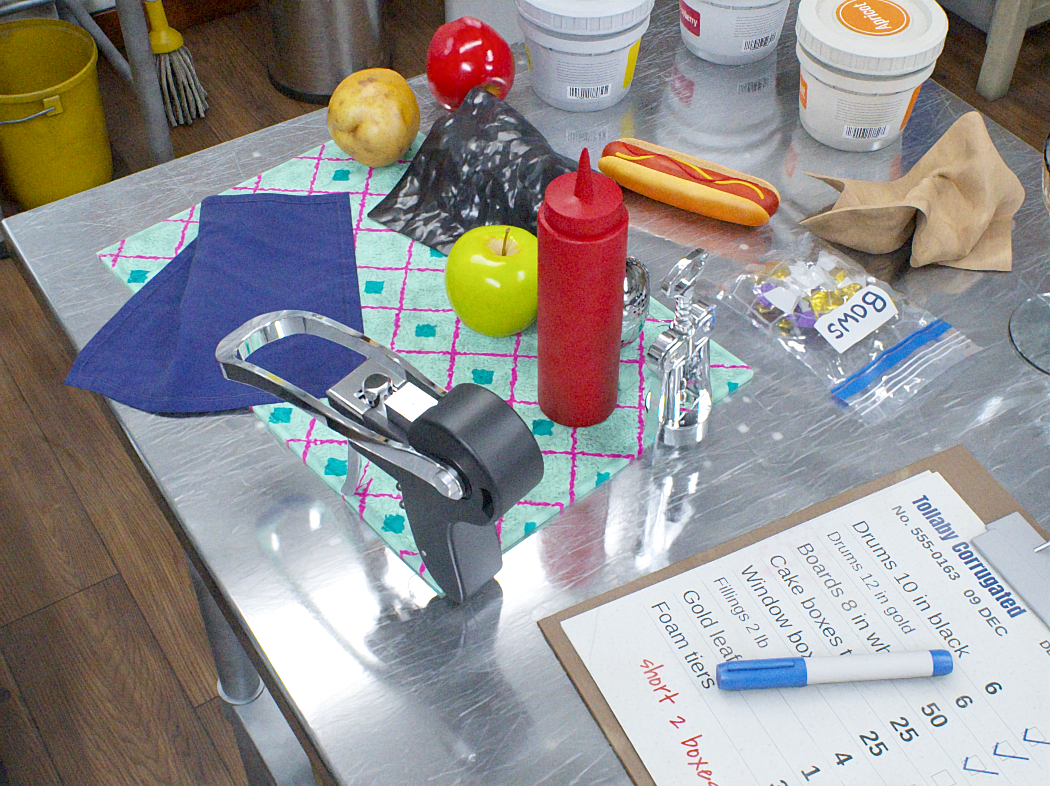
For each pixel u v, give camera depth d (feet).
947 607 2.771
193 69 9.002
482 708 2.624
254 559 2.861
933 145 3.634
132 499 6.781
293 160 3.769
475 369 3.221
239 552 2.874
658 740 2.564
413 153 3.792
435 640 2.728
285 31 8.750
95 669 6.117
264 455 3.057
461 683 2.661
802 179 3.745
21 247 3.536
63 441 7.039
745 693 2.633
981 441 3.096
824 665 2.616
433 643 2.723
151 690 6.045
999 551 2.854
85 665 6.131
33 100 7.682
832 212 3.371
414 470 2.484
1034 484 3.010
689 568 2.839
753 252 3.536
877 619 2.750
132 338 3.297
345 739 2.577
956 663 2.681
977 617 2.755
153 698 6.018
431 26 9.728
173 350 3.272
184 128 8.885
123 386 3.193
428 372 3.214
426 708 2.623
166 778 5.758
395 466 2.582
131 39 7.571
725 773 2.518
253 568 2.846
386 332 3.307
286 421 3.108
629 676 2.658
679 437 2.989
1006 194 3.509
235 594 2.801
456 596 2.750
